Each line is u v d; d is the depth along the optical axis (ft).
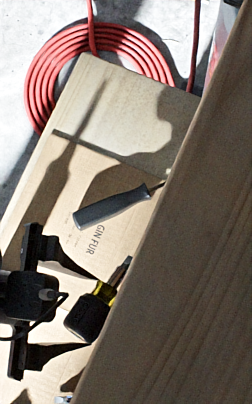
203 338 1.602
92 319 2.662
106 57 6.524
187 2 6.625
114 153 3.264
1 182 6.301
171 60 6.503
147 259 1.642
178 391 1.578
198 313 1.614
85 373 1.594
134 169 3.233
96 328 2.674
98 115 3.303
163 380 1.584
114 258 3.152
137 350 1.599
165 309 1.617
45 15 6.630
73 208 3.203
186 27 6.570
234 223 1.655
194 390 1.578
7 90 6.480
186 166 1.685
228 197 1.668
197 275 1.632
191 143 1.697
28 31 6.600
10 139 6.381
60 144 3.266
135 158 3.256
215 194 1.670
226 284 1.626
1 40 6.588
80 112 3.308
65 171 3.239
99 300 2.692
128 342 1.604
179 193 1.672
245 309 1.613
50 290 2.228
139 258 1.643
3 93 6.475
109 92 3.326
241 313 1.611
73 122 3.299
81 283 3.133
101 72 3.348
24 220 3.197
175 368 1.589
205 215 1.660
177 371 1.587
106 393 1.581
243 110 1.711
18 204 3.213
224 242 1.646
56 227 3.187
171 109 3.301
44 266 2.709
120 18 6.604
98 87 3.332
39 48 6.560
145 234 1.657
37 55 6.493
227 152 1.690
